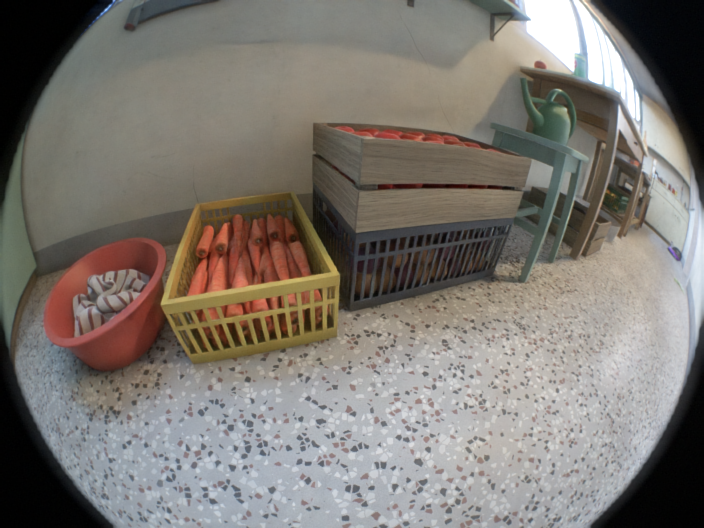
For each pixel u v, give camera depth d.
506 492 0.247
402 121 0.832
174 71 0.481
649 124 1.535
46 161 0.351
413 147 0.410
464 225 0.566
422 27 0.634
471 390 0.421
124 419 0.285
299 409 0.383
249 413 0.364
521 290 0.685
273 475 0.284
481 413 0.379
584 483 0.196
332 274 0.431
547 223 0.615
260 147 0.721
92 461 0.171
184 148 0.626
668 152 1.265
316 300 0.482
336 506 0.254
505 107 0.928
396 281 0.634
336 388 0.423
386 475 0.297
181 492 0.220
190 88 0.534
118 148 0.521
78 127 0.393
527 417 0.360
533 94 0.860
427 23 0.626
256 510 0.231
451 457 0.317
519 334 0.538
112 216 0.617
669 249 1.468
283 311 0.431
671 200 1.506
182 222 0.746
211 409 0.356
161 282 0.472
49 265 0.529
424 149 0.419
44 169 0.359
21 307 0.316
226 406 0.367
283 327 0.492
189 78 0.515
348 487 0.280
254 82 0.601
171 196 0.686
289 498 0.257
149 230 0.706
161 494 0.201
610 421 0.290
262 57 0.564
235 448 0.309
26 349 0.235
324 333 0.501
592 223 0.771
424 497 0.264
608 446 0.239
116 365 0.351
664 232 1.827
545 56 0.802
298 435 0.344
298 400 0.396
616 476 0.145
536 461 0.281
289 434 0.344
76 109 0.349
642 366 0.380
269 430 0.345
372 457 0.322
